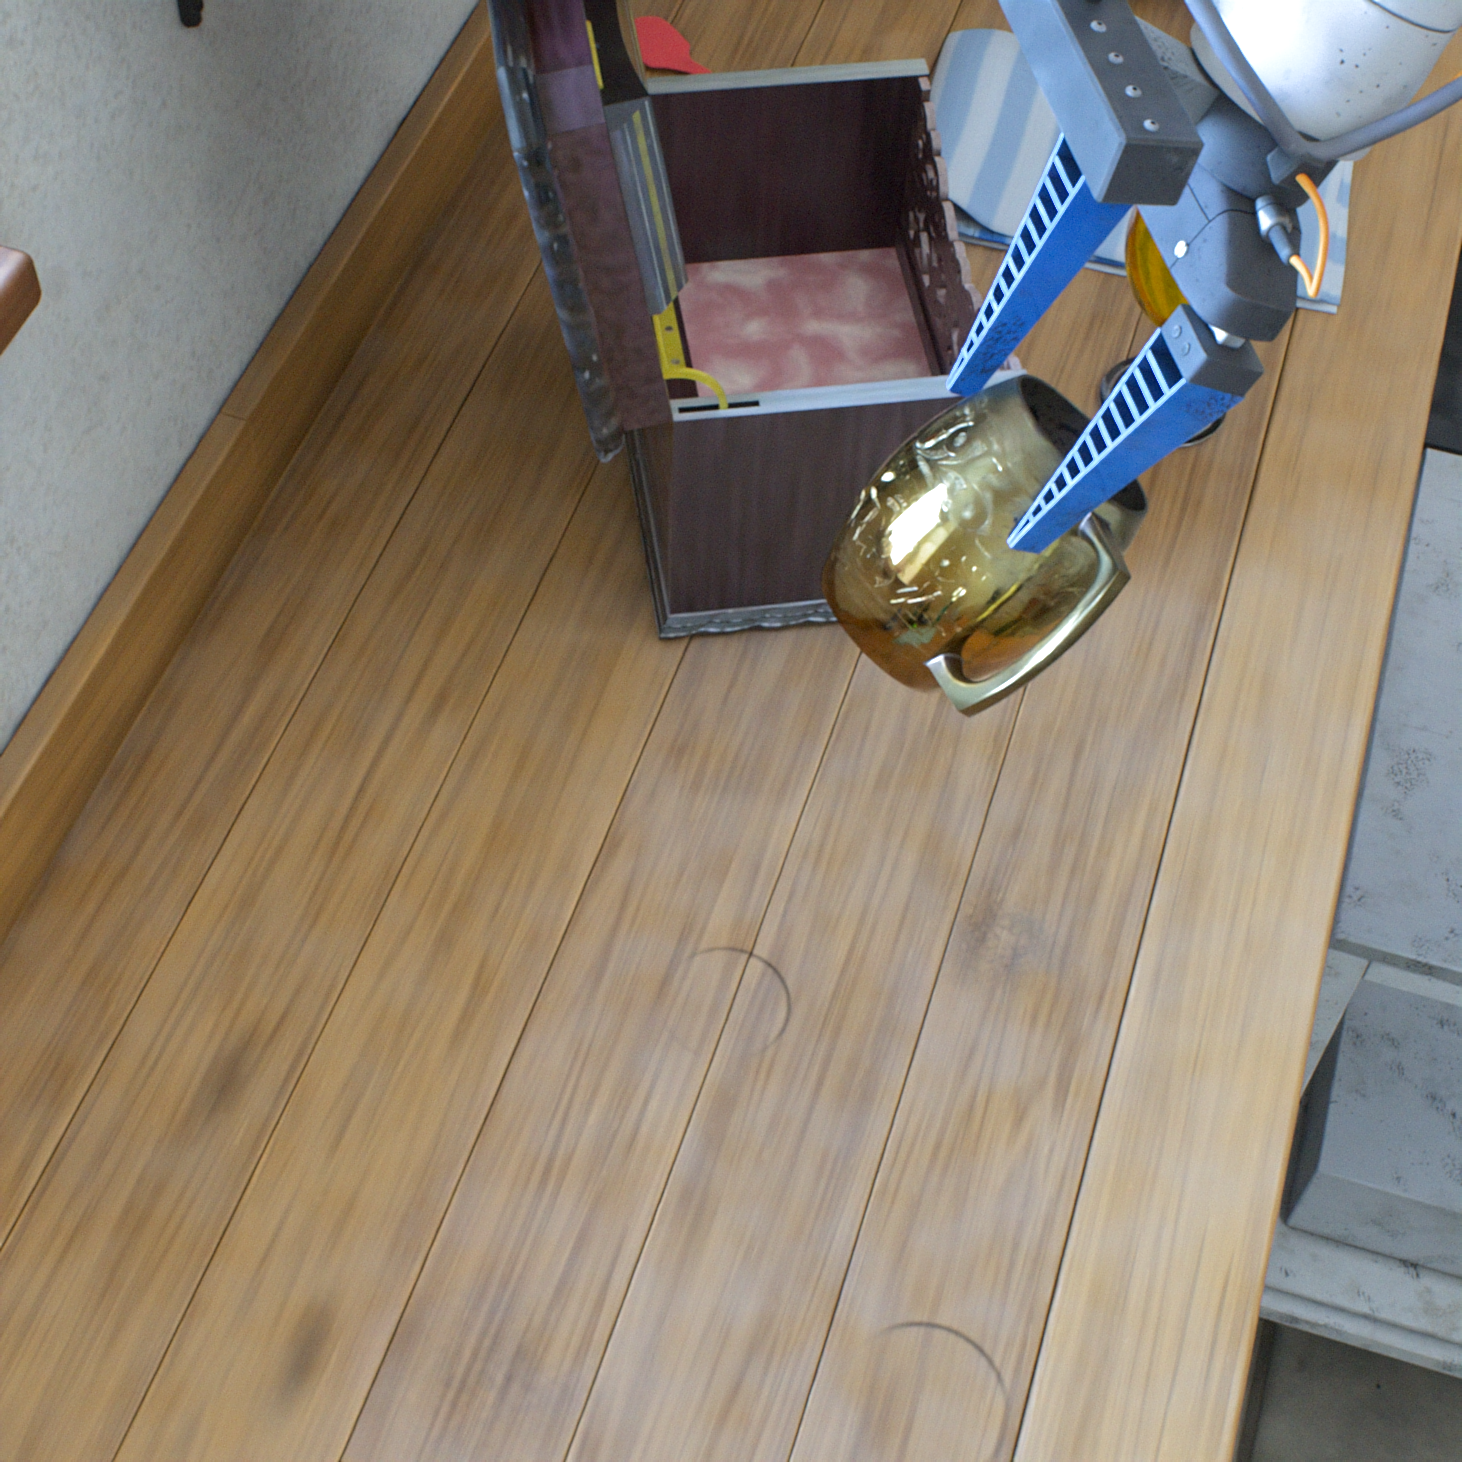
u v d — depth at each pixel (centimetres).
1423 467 158.1
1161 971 111.1
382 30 130.4
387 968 109.9
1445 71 153.6
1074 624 87.3
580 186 97.3
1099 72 73.5
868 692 120.8
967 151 143.4
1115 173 72.3
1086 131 73.6
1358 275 141.3
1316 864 115.2
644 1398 97.7
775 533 117.4
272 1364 98.1
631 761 117.6
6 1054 106.6
